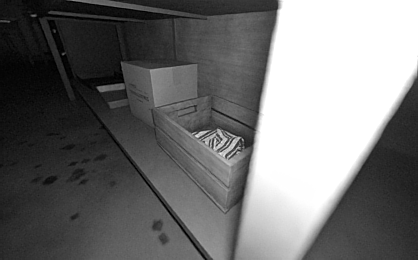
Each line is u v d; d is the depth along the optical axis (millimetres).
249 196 122
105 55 1822
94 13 908
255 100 840
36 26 3368
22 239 530
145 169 557
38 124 1177
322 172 79
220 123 782
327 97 68
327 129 71
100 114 917
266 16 680
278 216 107
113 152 933
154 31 1326
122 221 593
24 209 618
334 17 59
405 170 893
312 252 529
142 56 1617
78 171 796
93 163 849
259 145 101
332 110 68
